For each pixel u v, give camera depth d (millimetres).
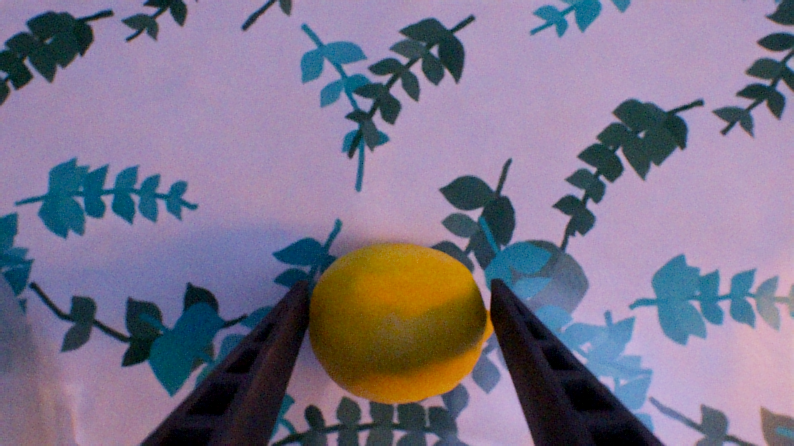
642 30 226
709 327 212
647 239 216
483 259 216
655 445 91
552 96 224
